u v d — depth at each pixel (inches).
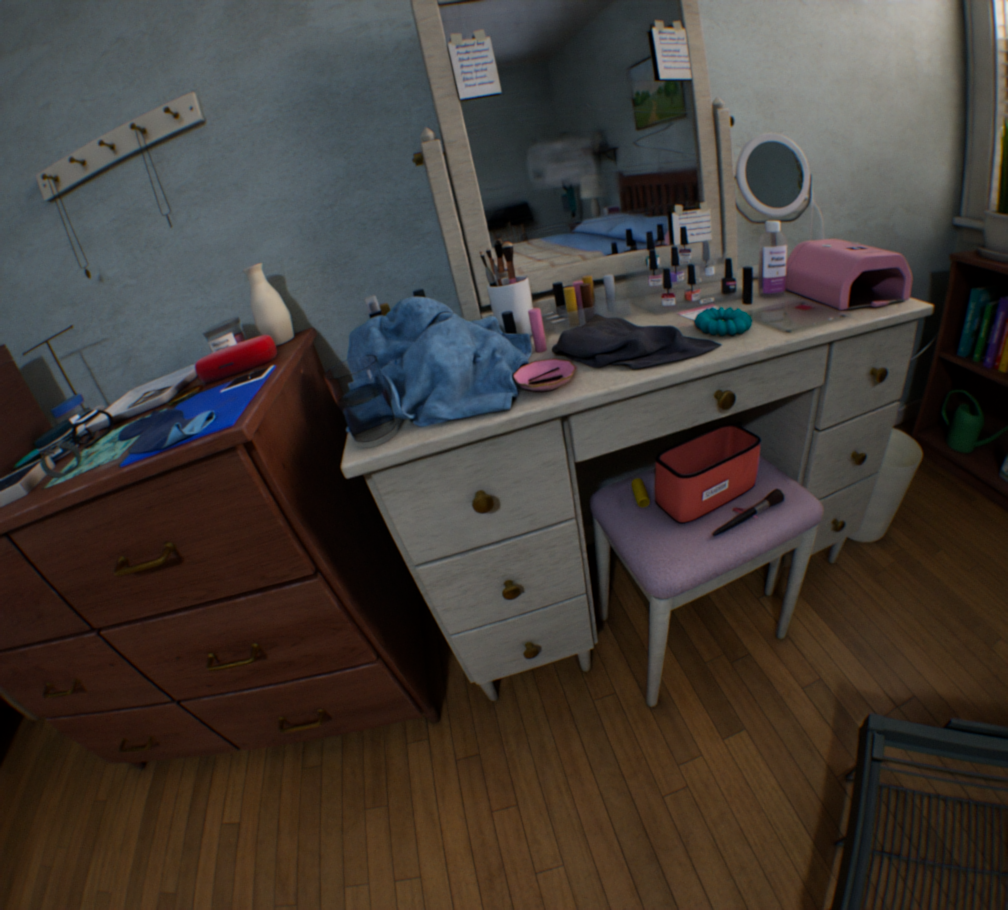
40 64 17.06
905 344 27.19
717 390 24.91
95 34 17.71
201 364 26.03
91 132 21.45
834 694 31.26
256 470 20.44
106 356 30.19
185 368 31.26
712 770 29.30
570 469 26.13
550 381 24.10
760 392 25.82
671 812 27.37
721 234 34.86
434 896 24.64
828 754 27.31
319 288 32.98
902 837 19.81
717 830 25.30
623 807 28.56
